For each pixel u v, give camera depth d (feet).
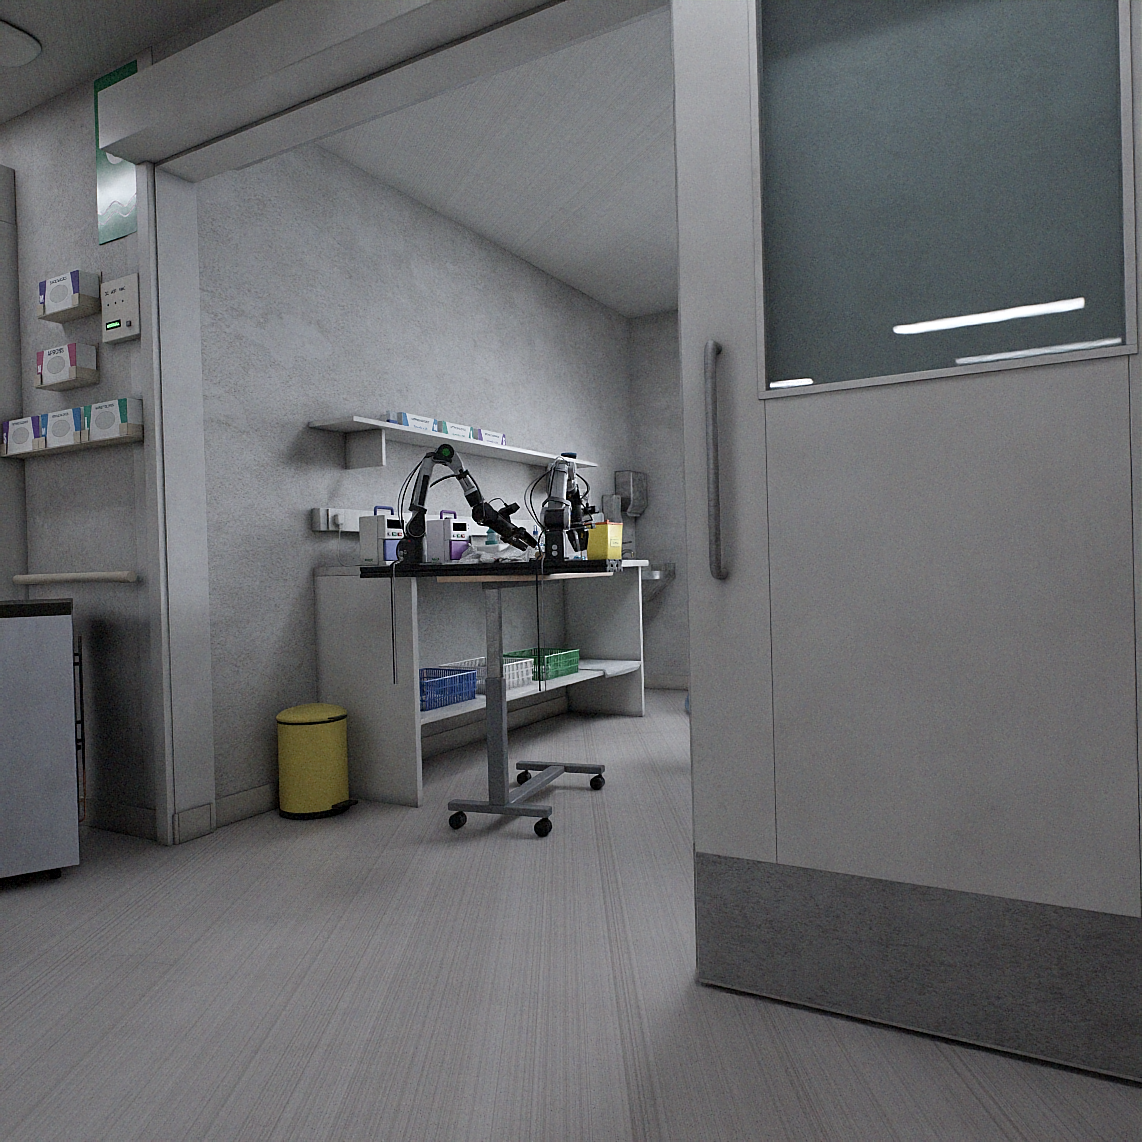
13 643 7.821
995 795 4.809
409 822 9.630
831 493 5.220
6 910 7.386
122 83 8.495
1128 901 4.507
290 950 6.446
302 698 10.792
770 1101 4.488
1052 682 4.659
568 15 6.734
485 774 11.768
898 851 5.071
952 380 4.873
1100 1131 4.185
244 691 10.019
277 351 10.555
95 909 7.353
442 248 13.501
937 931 4.969
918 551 4.982
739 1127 4.289
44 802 7.934
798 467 5.316
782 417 5.358
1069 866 4.638
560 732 14.584
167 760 9.024
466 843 8.838
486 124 10.810
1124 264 4.456
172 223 9.200
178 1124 4.436
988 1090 4.529
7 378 10.228
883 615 5.085
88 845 9.124
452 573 9.280
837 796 5.240
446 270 13.580
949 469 4.891
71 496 9.915
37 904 7.503
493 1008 5.514
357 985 5.872
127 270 9.310
